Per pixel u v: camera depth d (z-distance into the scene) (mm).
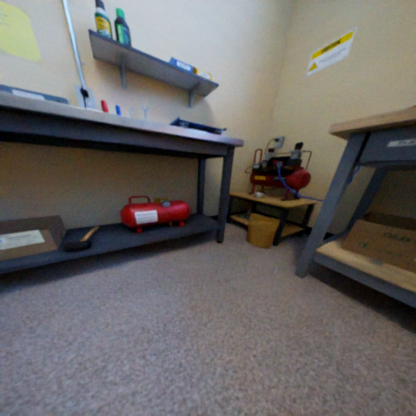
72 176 834
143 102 873
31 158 730
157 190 1114
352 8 875
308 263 704
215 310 558
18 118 419
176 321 512
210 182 1336
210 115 1107
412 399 351
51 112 419
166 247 999
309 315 552
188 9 821
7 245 554
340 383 374
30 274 705
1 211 745
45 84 668
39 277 689
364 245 616
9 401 325
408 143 411
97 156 858
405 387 371
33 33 605
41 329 471
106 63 739
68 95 715
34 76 645
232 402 336
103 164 886
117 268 771
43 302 564
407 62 751
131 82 813
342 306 596
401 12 742
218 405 331
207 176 1295
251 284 695
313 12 1026
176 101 959
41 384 352
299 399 344
